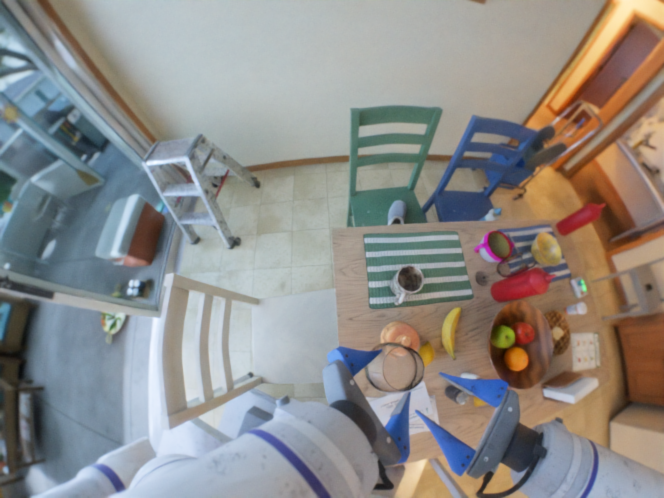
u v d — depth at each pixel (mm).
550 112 2366
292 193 1701
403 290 523
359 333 577
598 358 451
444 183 1027
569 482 79
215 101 1125
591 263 1320
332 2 671
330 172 1775
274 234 1558
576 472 81
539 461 111
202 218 1308
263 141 1527
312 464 83
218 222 1278
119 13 456
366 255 667
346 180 1732
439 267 640
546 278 398
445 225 700
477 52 849
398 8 689
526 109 1155
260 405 926
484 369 508
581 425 813
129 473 242
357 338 572
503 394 195
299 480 72
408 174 1741
